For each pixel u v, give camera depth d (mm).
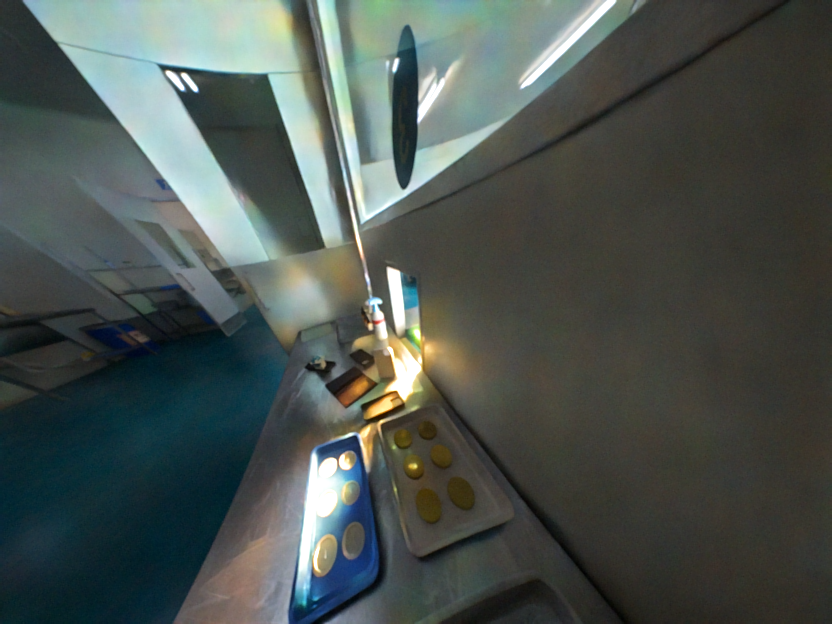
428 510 372
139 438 1872
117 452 1787
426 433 499
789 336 141
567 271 208
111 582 1093
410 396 640
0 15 2203
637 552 253
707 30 143
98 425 2164
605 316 193
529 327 261
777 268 138
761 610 199
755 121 137
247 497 481
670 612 256
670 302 164
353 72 2739
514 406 334
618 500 244
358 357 905
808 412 146
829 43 127
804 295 136
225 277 5427
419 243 493
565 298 215
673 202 155
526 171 225
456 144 5881
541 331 248
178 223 4641
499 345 322
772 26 135
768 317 143
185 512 1238
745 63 139
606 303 190
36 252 3544
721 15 140
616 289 183
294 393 778
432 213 404
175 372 2911
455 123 4933
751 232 140
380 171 5687
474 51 3165
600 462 242
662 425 189
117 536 1245
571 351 225
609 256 182
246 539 418
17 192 3326
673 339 168
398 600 317
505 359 319
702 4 144
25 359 3055
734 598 208
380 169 5668
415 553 319
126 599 1027
